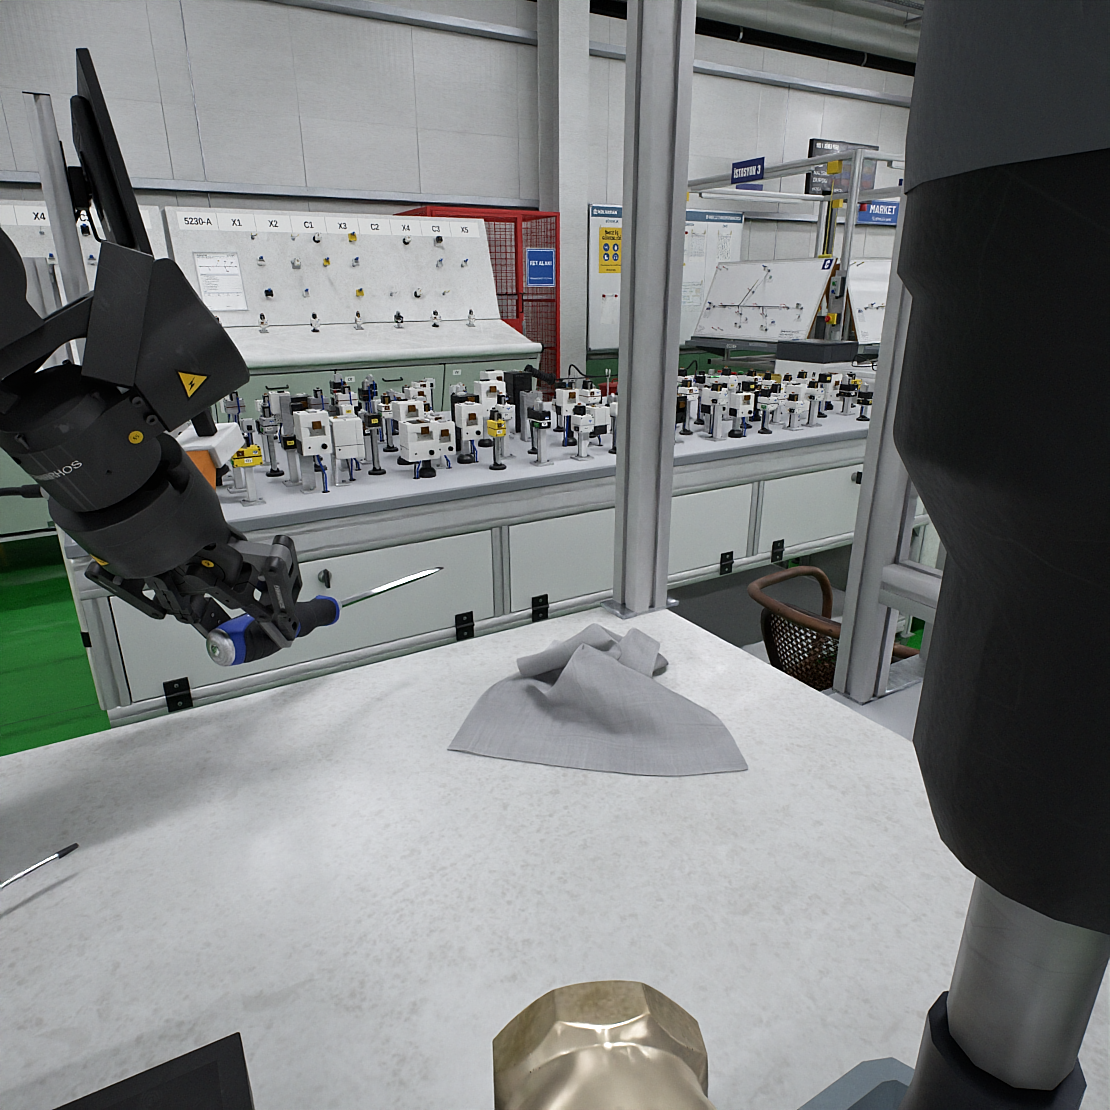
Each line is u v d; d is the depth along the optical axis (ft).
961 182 0.166
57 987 1.140
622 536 2.386
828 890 1.310
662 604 2.450
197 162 18.569
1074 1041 0.243
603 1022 0.547
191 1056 0.912
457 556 5.469
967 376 0.174
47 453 1.163
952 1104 0.261
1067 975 0.231
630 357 2.205
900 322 2.264
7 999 1.121
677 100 1.950
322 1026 1.076
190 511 1.361
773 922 1.245
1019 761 0.197
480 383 6.418
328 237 13.789
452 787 1.590
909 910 1.266
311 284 13.630
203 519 1.395
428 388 7.262
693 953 1.188
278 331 13.109
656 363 2.158
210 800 1.556
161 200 18.424
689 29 1.908
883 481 2.391
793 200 22.466
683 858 1.386
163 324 1.215
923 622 10.094
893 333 2.271
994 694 0.200
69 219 4.401
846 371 9.360
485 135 21.900
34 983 1.147
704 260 26.380
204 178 18.738
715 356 28.130
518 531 5.671
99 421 1.188
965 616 0.208
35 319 1.087
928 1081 0.273
